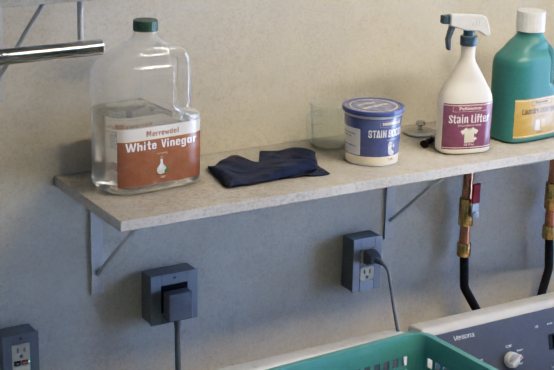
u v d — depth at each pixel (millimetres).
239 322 2910
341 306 3036
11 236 2595
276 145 2824
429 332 2964
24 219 2599
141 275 2759
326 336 3037
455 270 3175
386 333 2943
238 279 2880
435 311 3178
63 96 2573
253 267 2891
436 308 3177
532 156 2817
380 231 3035
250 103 2781
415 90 2981
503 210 3201
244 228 2854
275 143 2837
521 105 2853
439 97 2779
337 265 3000
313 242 2951
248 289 2899
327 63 2848
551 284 3344
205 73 2711
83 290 2703
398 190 3030
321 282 2991
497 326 3049
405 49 2938
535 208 3250
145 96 2659
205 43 2694
